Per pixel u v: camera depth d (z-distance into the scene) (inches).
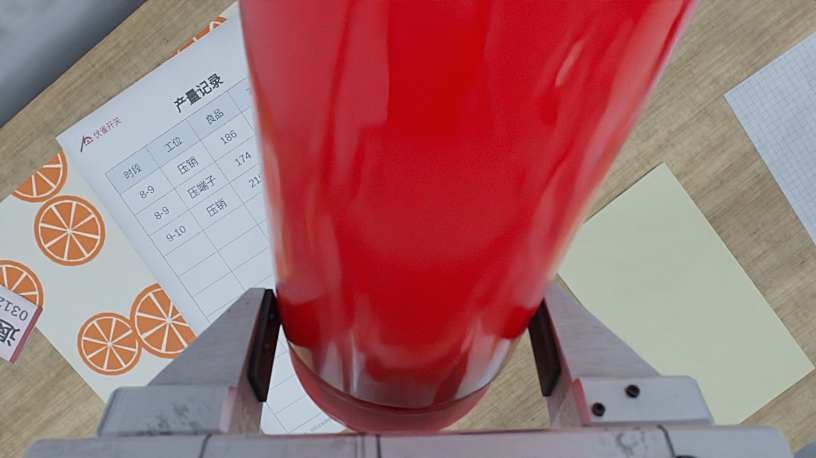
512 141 2.53
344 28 2.25
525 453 3.32
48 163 14.55
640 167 14.66
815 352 15.28
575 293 14.98
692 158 14.64
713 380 15.28
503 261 3.30
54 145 14.54
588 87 2.40
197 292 14.91
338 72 2.42
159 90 14.29
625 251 14.85
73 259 14.85
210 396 4.19
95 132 14.40
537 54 2.19
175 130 14.41
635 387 4.15
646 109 14.49
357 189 2.89
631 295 14.99
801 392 15.41
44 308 15.00
